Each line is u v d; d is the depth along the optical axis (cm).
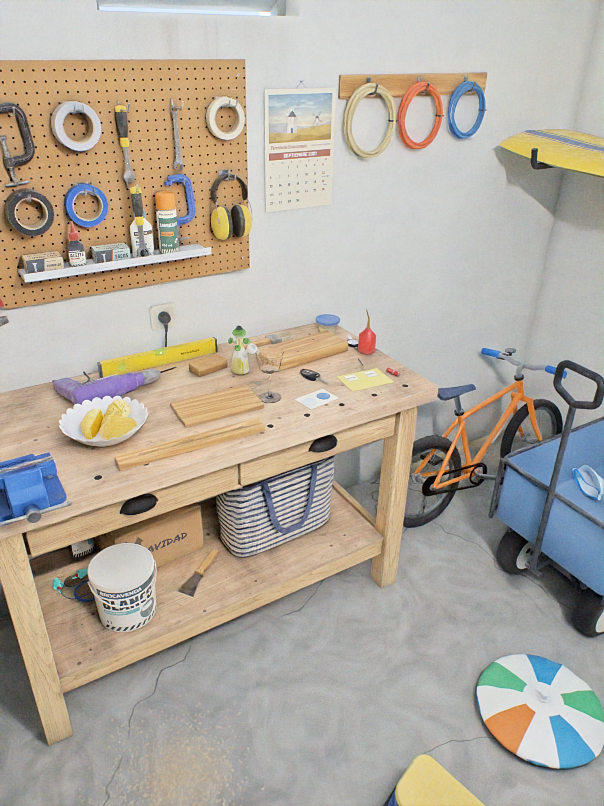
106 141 176.7
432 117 232.4
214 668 212.0
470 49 228.2
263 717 197.2
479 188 259.3
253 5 193.8
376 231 241.6
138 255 186.5
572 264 288.4
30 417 181.7
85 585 209.6
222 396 190.8
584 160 219.7
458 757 187.3
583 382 298.8
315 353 214.7
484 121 245.6
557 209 288.0
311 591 241.8
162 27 173.9
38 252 180.1
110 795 176.3
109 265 182.1
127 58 172.7
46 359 197.1
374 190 233.1
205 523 236.9
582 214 278.1
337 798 176.7
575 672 213.1
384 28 207.6
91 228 184.7
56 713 183.9
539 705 192.7
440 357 291.7
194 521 217.3
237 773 182.2
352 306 251.5
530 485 220.1
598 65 256.1
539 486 215.2
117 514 166.0
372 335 218.7
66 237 182.2
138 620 193.2
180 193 193.8
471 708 201.0
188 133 187.3
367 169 227.6
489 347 307.0
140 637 192.1
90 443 164.2
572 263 288.3
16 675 208.4
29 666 171.3
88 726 193.6
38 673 174.0
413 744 190.5
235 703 201.1
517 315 307.5
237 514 210.7
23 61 158.9
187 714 197.6
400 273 257.0
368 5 201.4
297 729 194.0
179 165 190.0
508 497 230.7
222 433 172.6
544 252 297.6
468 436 329.7
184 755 186.4
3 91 159.4
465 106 237.9
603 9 249.0
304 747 189.1
